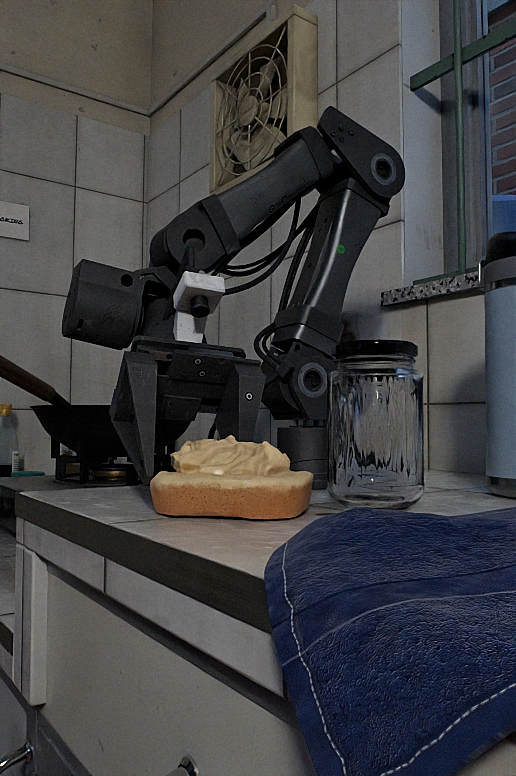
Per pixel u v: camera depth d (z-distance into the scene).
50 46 1.629
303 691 0.212
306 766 0.271
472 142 1.034
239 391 0.523
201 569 0.319
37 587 0.562
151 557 0.365
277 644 0.234
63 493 0.603
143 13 1.797
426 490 0.648
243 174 1.267
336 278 0.681
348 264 0.689
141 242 1.760
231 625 0.298
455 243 1.043
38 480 1.168
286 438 0.664
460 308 0.904
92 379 1.659
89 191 1.673
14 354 1.541
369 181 0.694
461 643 0.188
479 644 0.185
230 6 1.462
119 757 0.430
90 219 1.672
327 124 0.670
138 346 0.520
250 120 1.252
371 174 0.696
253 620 0.281
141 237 1.761
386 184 0.705
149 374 0.495
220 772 0.326
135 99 1.773
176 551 0.341
